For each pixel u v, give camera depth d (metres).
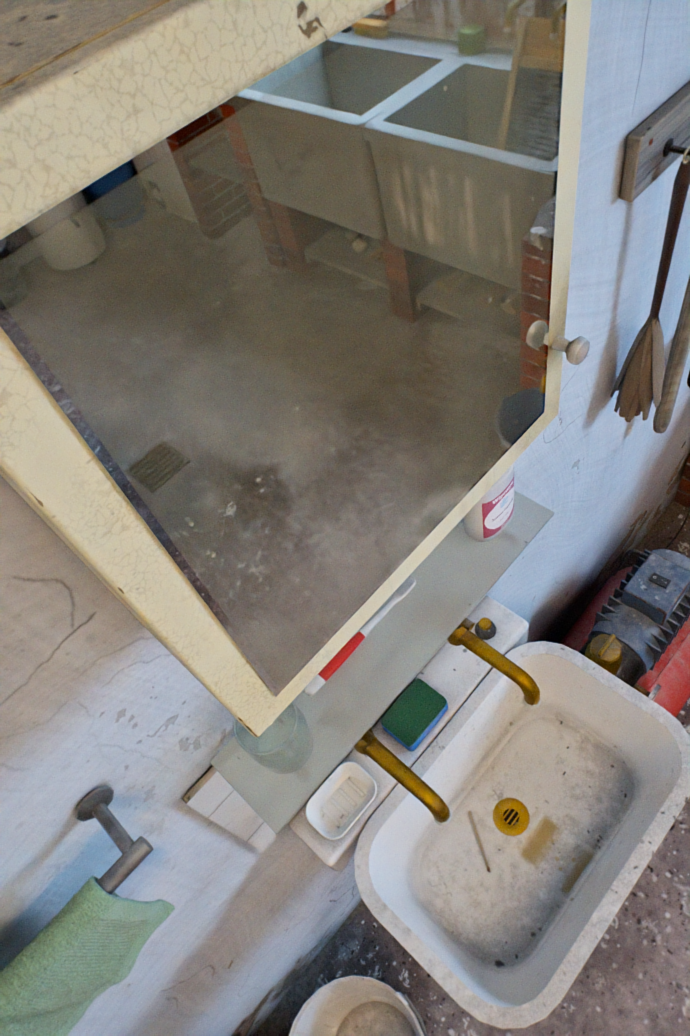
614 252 0.916
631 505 1.753
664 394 1.285
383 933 1.608
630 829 0.992
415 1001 1.518
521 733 1.166
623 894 0.884
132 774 0.671
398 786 1.015
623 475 1.535
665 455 1.768
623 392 1.124
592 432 1.219
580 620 1.710
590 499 1.426
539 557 1.354
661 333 1.034
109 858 0.715
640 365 1.070
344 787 1.022
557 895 1.015
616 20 0.661
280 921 1.262
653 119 0.793
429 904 1.037
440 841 1.087
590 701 1.100
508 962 0.975
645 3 0.684
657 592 1.402
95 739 0.603
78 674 0.546
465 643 0.943
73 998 0.611
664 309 1.187
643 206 0.913
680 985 1.452
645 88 0.766
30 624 0.484
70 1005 0.619
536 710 1.180
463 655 1.120
